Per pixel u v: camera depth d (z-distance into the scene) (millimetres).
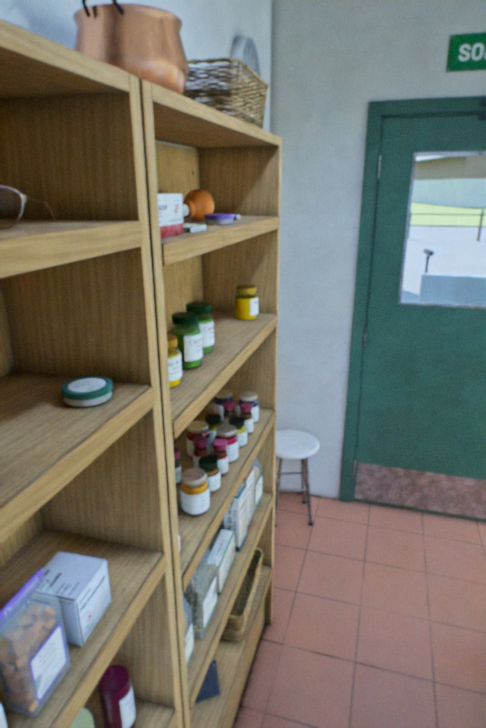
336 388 2796
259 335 1459
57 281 796
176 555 988
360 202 2437
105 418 694
